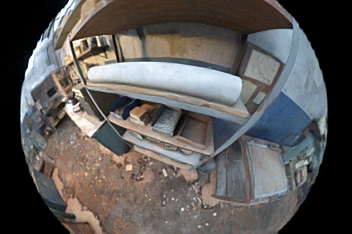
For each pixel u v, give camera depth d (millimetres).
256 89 500
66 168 798
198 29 387
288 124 503
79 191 636
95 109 727
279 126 589
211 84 234
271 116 578
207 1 118
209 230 534
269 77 387
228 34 345
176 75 253
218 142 1181
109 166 1149
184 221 681
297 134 468
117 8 128
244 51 372
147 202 857
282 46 184
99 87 390
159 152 925
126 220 593
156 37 491
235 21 189
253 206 643
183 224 646
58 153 911
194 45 473
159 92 301
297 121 401
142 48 576
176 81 261
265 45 269
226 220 607
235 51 403
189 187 1056
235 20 181
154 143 1006
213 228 549
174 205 858
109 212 606
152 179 1117
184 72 246
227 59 463
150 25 426
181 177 1169
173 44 505
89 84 414
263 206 552
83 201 544
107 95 844
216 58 487
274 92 144
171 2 150
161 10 212
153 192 975
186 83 255
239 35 319
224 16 184
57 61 946
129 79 310
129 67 289
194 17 268
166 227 606
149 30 457
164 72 260
